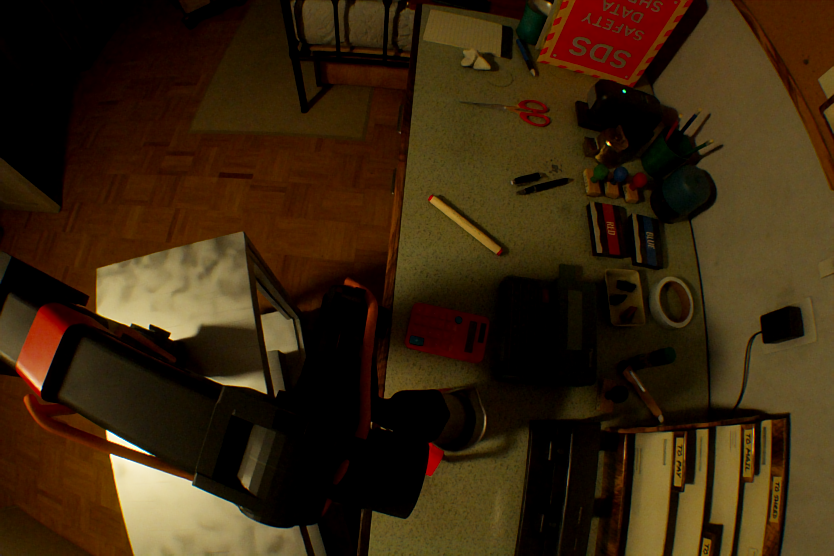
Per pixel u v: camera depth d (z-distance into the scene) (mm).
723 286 593
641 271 647
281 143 1580
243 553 508
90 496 1064
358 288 328
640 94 658
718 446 434
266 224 1457
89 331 192
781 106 431
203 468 174
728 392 537
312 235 1452
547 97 768
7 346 176
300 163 1551
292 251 1428
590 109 704
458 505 510
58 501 1033
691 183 586
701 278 660
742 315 534
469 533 496
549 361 547
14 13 1203
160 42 1797
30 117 1613
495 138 718
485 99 751
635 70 750
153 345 424
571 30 698
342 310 330
